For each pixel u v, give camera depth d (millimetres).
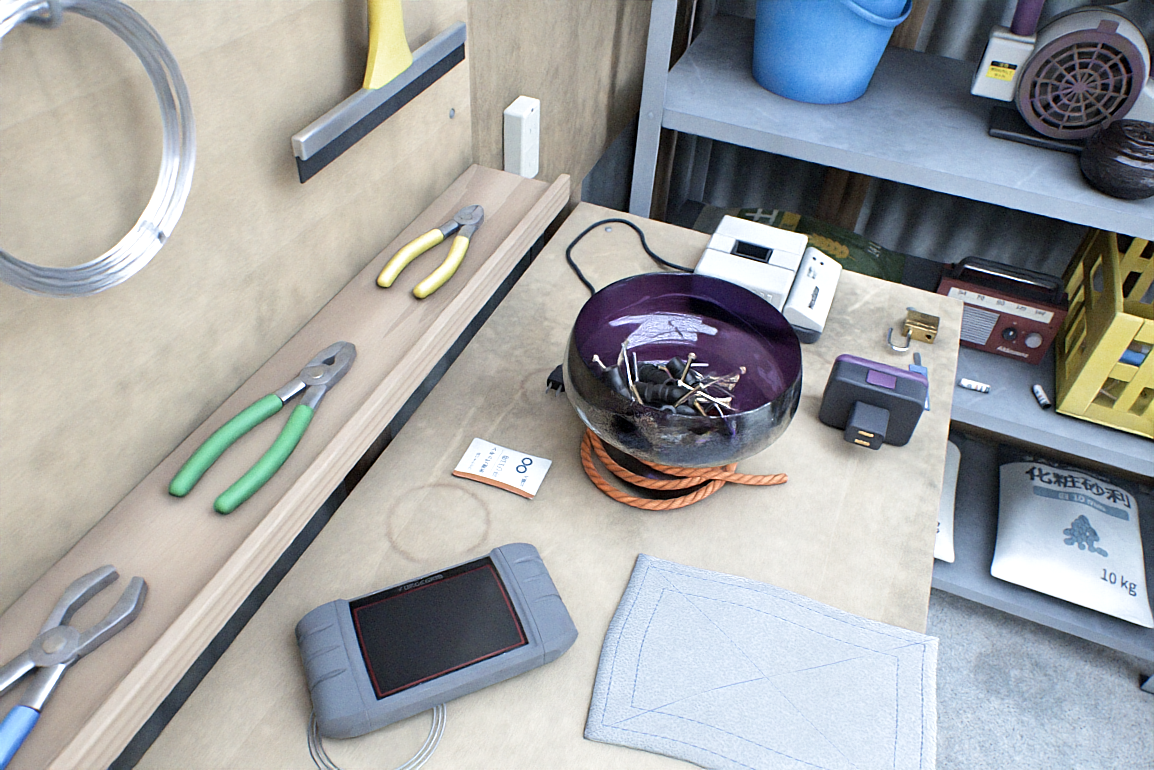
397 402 649
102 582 509
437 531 899
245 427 603
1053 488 1838
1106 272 1436
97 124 461
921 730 771
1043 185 1229
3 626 494
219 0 515
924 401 982
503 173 893
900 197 1843
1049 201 1214
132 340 530
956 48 1626
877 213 1884
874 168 1273
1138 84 1209
